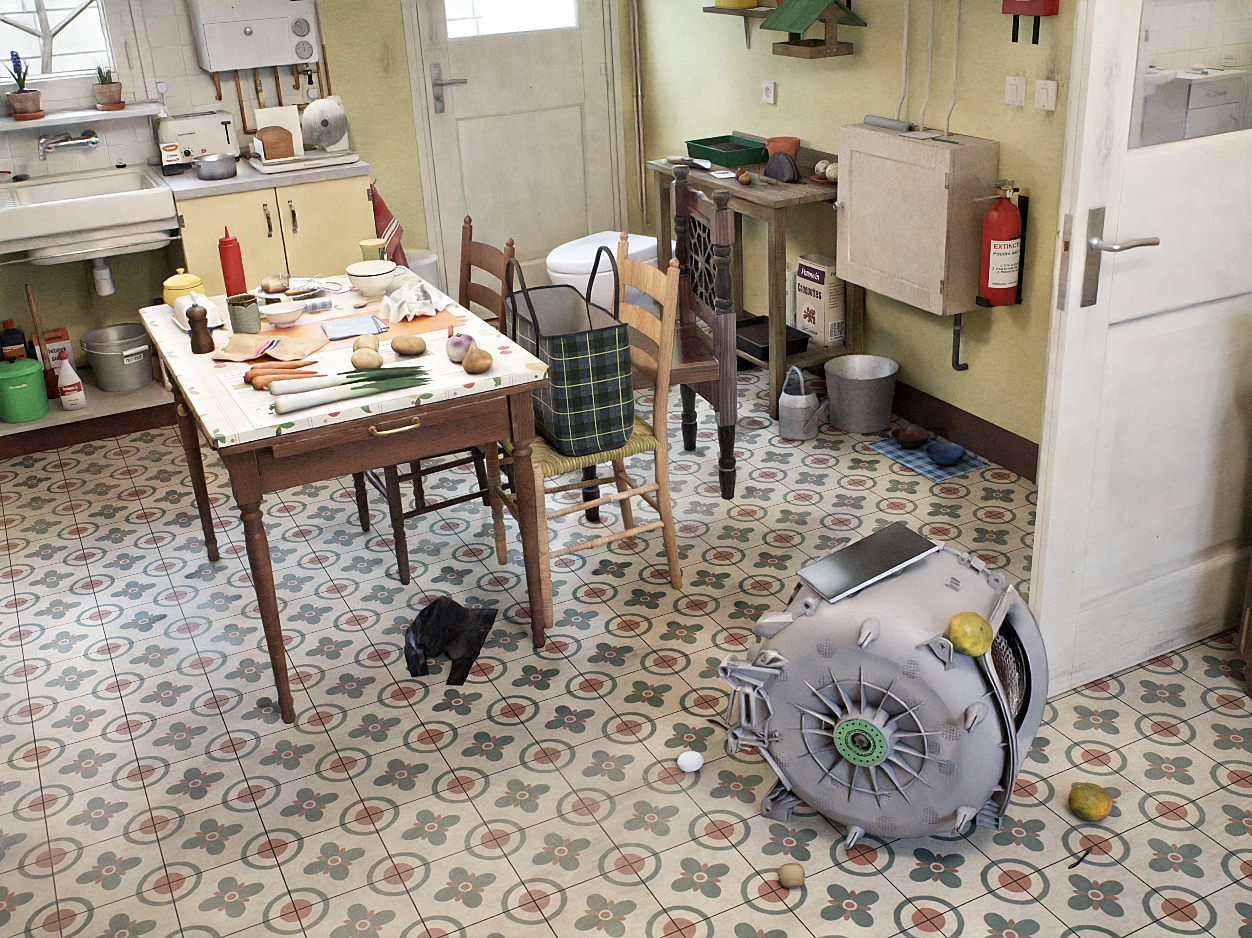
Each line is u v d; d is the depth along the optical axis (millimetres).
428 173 5455
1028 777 2679
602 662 3164
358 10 5105
